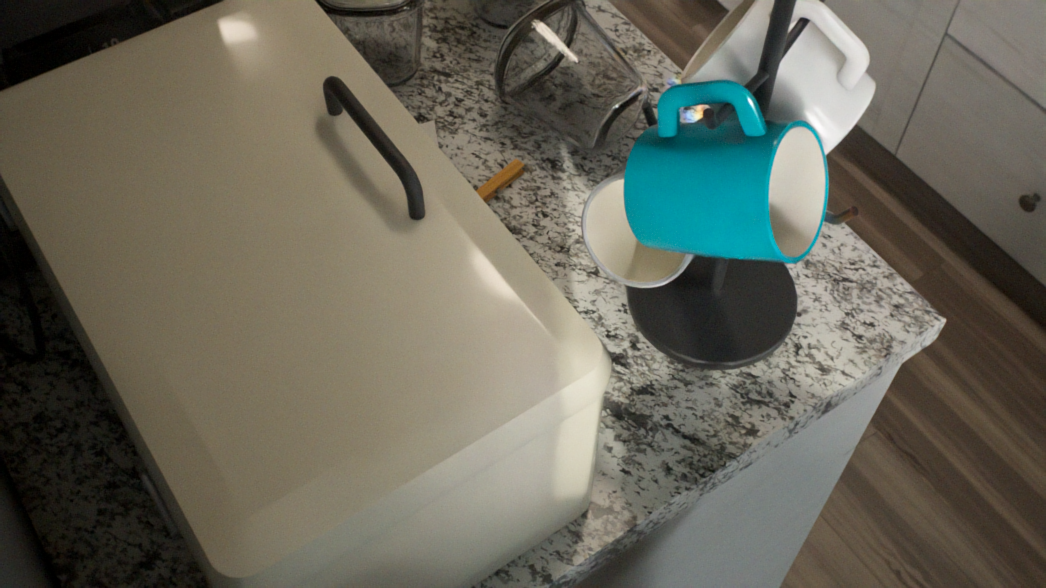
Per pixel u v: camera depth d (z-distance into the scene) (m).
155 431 0.571
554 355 0.596
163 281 0.617
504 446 0.585
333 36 0.740
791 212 0.688
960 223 2.075
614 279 0.783
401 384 0.582
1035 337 1.932
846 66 0.682
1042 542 1.716
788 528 1.071
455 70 0.996
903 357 0.861
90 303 0.614
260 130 0.683
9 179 0.667
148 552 0.735
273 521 0.540
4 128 0.685
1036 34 1.631
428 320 0.605
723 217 0.634
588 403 0.610
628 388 0.811
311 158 0.671
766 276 0.854
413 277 0.621
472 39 1.020
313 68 0.715
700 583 1.009
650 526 0.774
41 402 0.798
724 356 0.813
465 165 0.932
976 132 1.822
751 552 1.047
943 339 1.927
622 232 0.825
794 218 0.685
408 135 0.688
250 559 0.532
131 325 0.601
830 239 0.893
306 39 0.730
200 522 0.543
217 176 0.662
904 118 1.951
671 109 0.651
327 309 0.608
